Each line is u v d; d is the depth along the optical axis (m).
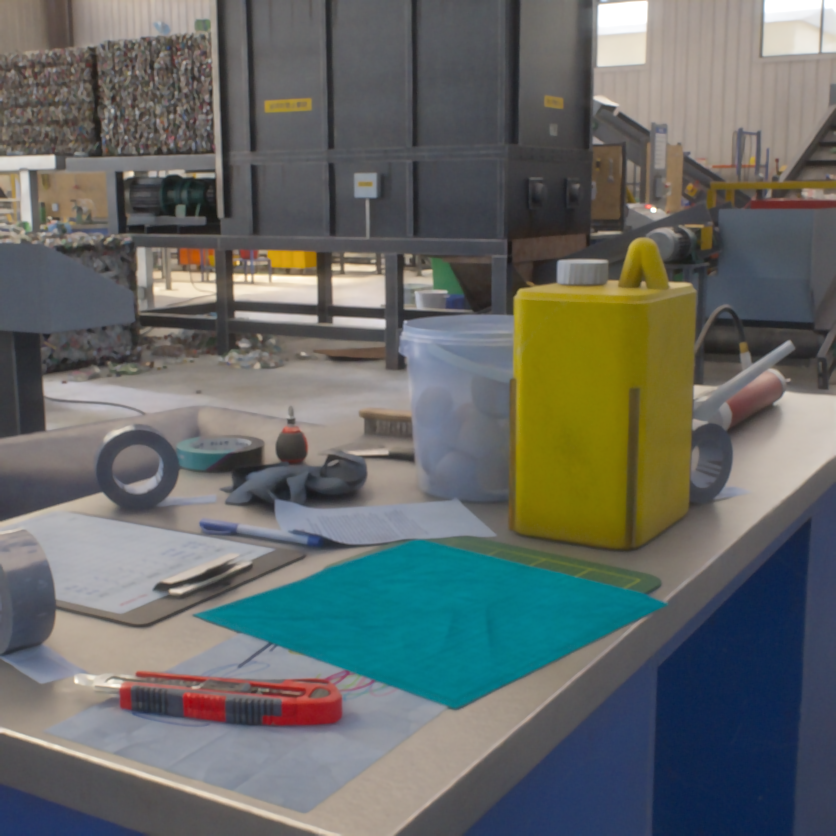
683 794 1.754
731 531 1.233
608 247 7.805
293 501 1.317
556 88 8.148
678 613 1.059
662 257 6.637
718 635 1.687
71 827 0.798
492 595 1.031
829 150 9.997
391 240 8.139
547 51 7.977
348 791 0.703
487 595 1.031
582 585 1.055
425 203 7.959
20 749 0.780
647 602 1.016
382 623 0.972
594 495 1.168
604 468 1.158
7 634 0.892
